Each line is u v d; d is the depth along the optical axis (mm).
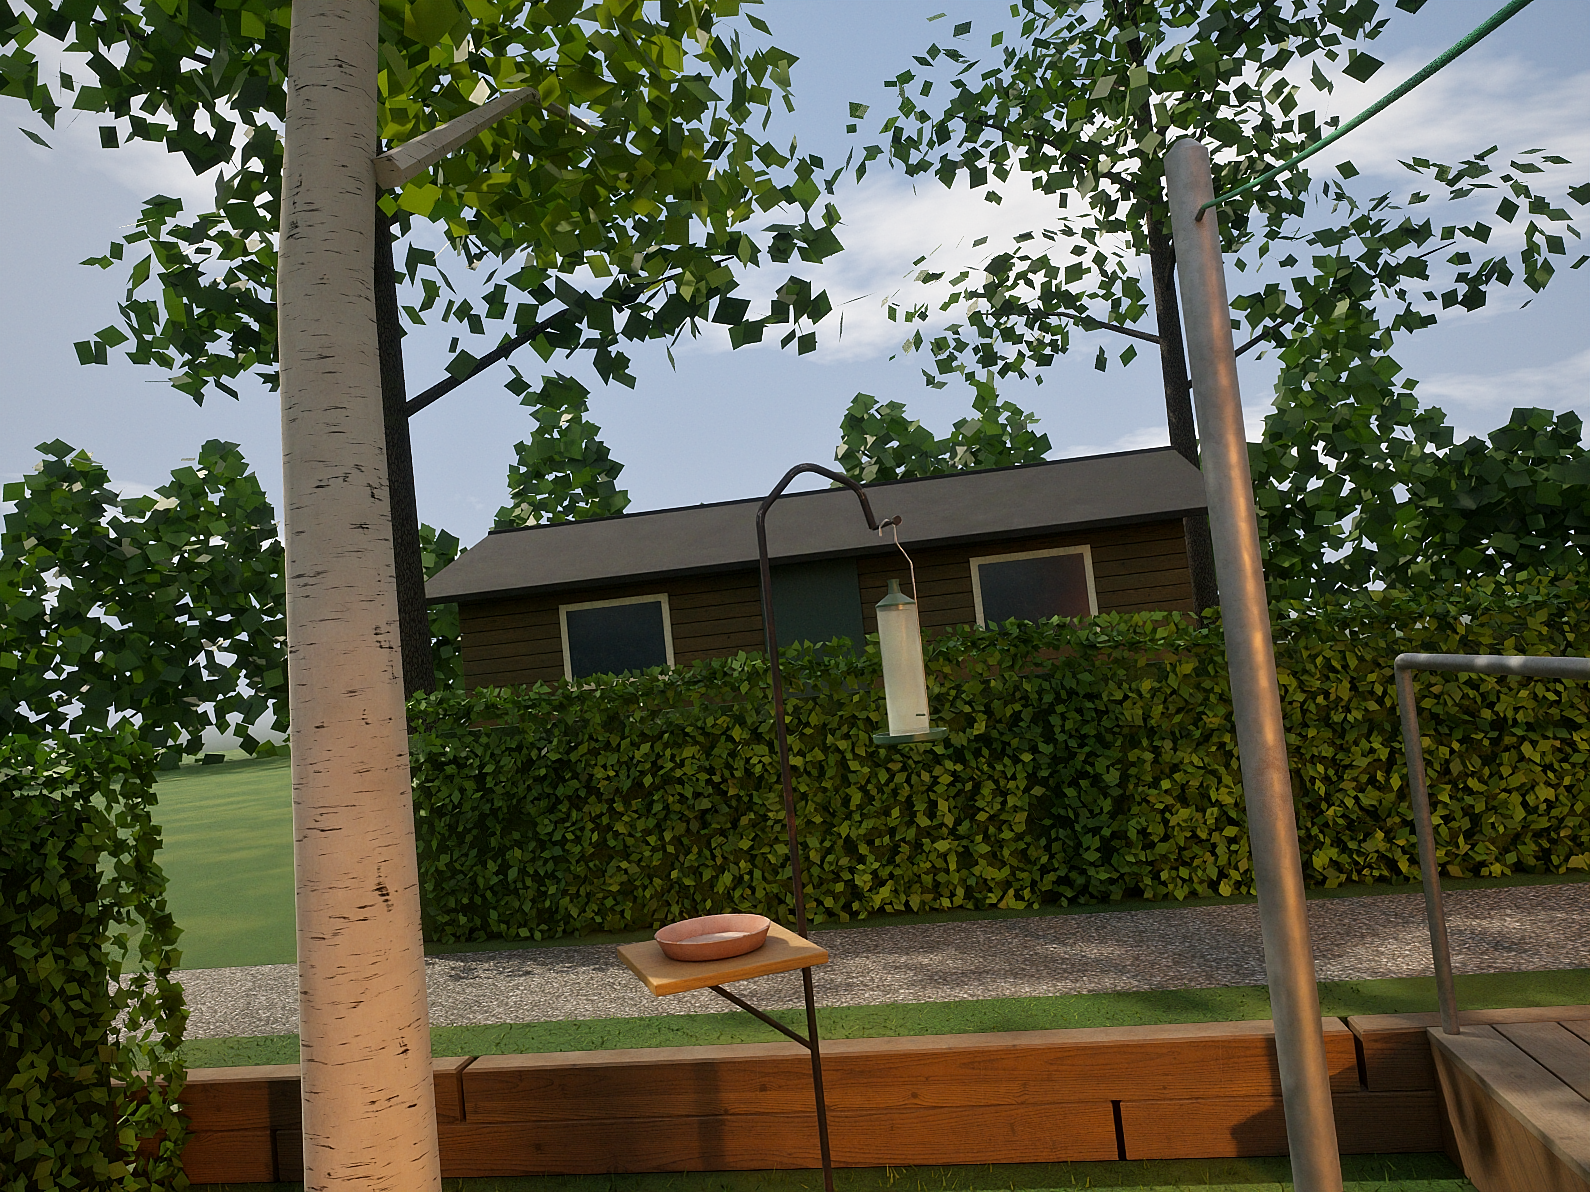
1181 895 4390
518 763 4927
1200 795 4449
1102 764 4467
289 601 2455
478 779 5049
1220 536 1230
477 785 5048
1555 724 4289
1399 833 4290
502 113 3304
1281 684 4417
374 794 2426
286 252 2500
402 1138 2385
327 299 2481
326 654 2417
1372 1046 2846
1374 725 4350
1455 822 4251
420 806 5093
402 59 3361
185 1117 3420
